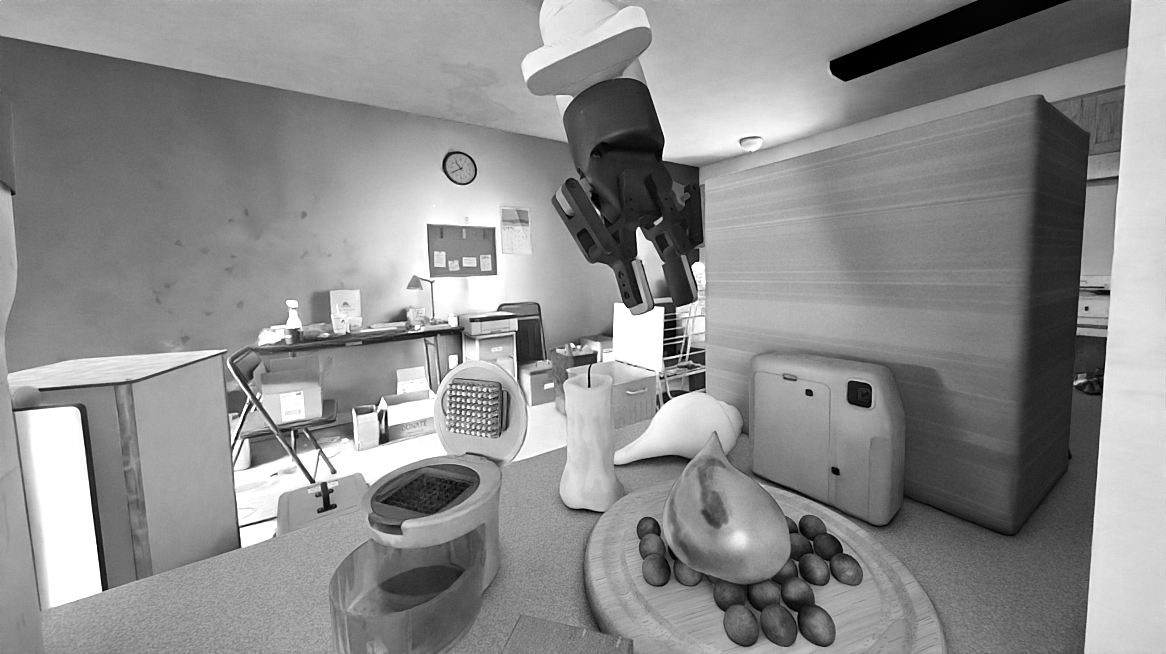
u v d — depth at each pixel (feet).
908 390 1.178
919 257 1.137
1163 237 0.517
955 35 7.190
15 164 7.080
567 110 1.032
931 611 0.747
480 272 11.927
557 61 0.872
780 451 1.256
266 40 7.257
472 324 10.566
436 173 11.118
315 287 9.661
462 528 0.823
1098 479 0.572
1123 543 0.558
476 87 9.299
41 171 7.246
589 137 0.979
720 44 7.747
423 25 6.930
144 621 0.827
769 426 1.279
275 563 0.986
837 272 1.326
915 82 9.591
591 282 14.289
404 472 0.982
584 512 1.163
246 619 0.826
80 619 0.836
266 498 6.700
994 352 1.015
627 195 0.967
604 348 13.001
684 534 0.789
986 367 1.031
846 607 0.759
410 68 8.368
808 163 1.386
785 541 0.761
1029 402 1.035
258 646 0.765
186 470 4.102
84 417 3.143
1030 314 0.980
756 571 0.733
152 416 3.701
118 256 7.825
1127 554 0.556
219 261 8.662
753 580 0.739
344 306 9.586
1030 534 1.024
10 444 0.454
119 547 3.510
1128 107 0.532
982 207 1.020
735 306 1.678
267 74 8.473
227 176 8.670
